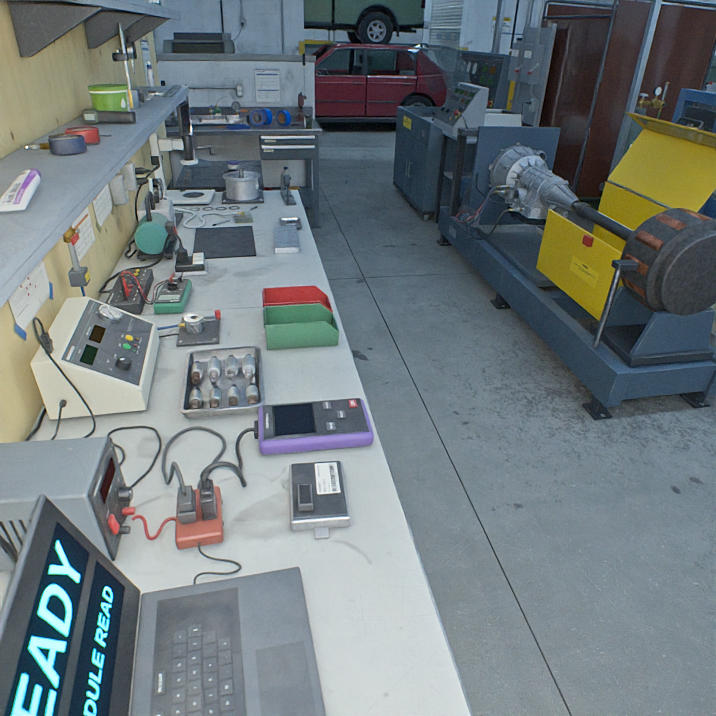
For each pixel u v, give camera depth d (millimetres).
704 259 2209
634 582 1785
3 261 563
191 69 4587
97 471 758
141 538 848
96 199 1629
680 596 1739
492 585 1769
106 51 1829
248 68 4669
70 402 1071
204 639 685
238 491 944
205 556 810
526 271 3322
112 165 1008
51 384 1040
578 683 1491
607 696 1459
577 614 1681
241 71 4672
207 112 4792
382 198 5814
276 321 1432
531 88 4298
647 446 2401
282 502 925
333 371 1284
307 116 4333
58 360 1022
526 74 4208
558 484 2183
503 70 4536
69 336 1101
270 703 622
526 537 1945
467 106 3694
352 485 966
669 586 1772
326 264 4136
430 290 3783
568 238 2953
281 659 669
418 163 5112
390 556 836
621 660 1550
